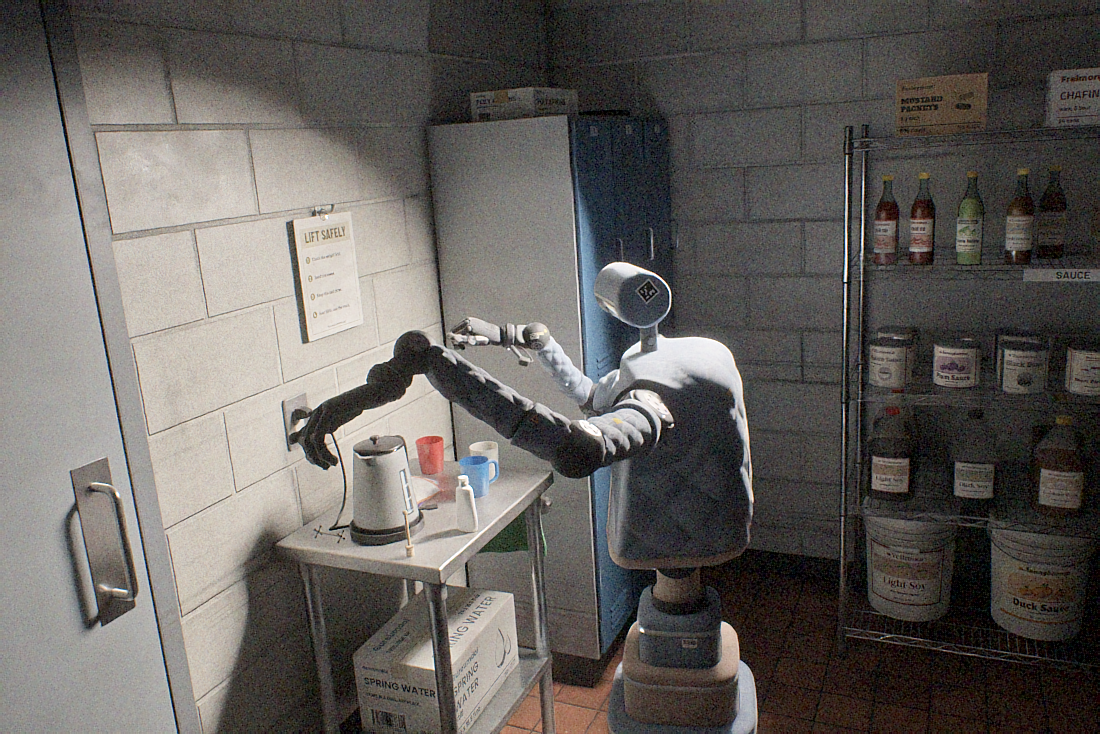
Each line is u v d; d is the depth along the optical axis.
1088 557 2.745
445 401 2.856
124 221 1.727
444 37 2.766
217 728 2.003
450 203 2.696
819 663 2.985
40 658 1.597
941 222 3.040
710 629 1.987
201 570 1.942
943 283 3.085
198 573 1.934
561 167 2.523
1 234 1.501
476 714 2.324
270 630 2.149
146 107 1.764
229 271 1.983
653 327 1.918
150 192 1.780
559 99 2.743
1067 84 2.430
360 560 2.030
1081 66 2.773
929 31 2.917
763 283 3.337
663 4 3.238
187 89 1.855
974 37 2.870
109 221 1.697
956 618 3.199
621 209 2.866
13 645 1.549
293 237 2.170
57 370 1.605
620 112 3.149
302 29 2.171
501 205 2.628
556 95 2.724
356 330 2.414
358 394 1.326
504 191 2.613
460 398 1.383
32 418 1.565
